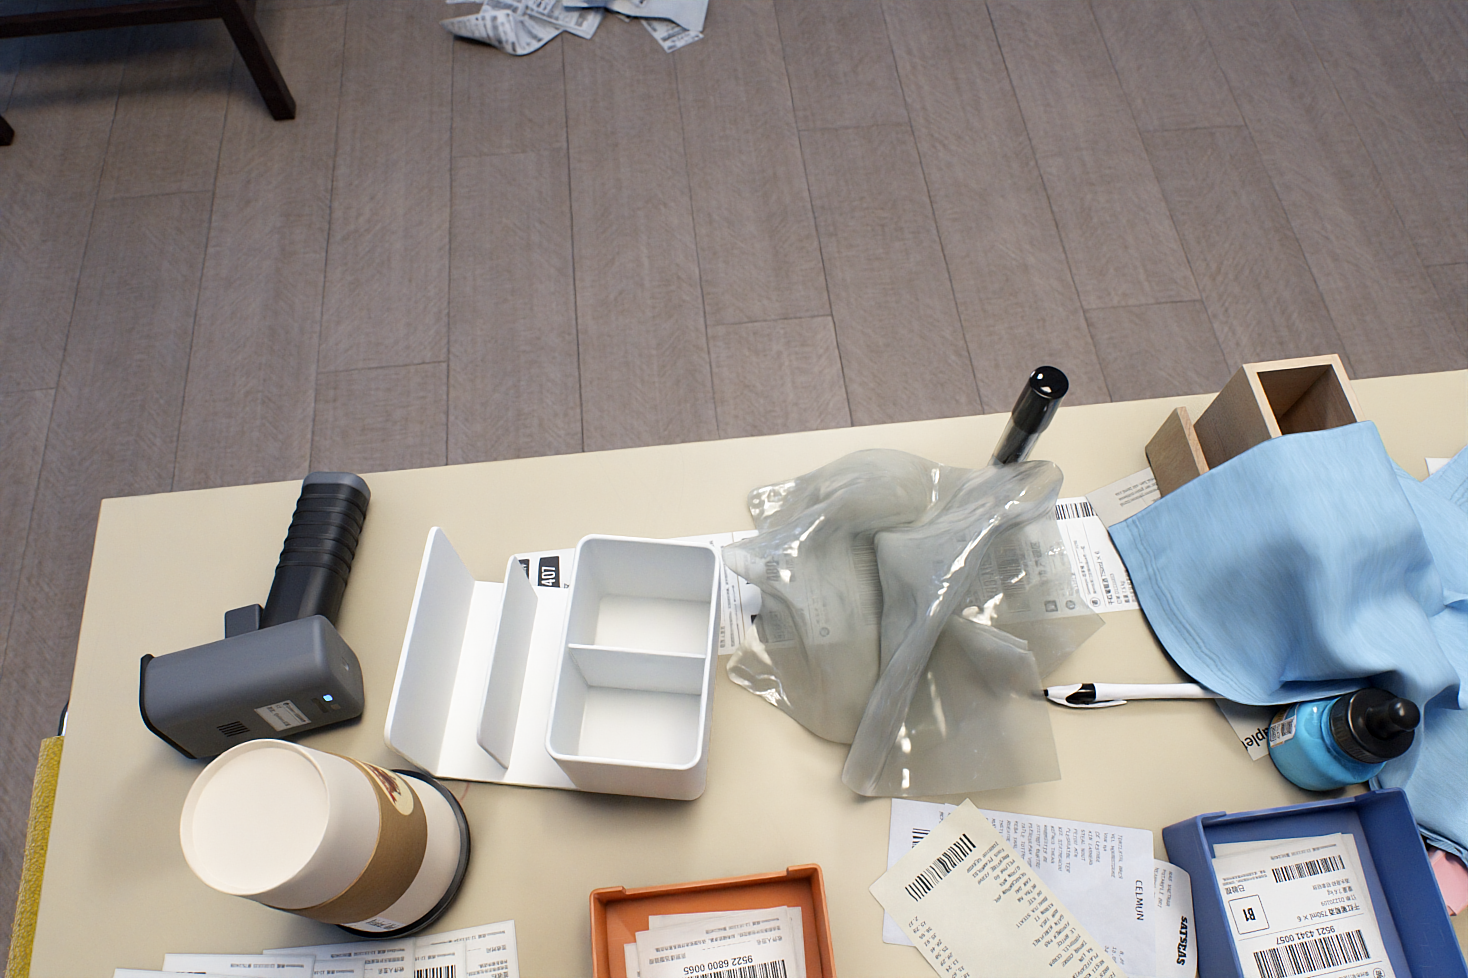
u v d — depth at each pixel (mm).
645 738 558
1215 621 573
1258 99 1823
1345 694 526
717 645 574
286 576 566
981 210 1704
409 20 1887
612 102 1801
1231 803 557
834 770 563
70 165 1732
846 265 1652
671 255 1657
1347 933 522
